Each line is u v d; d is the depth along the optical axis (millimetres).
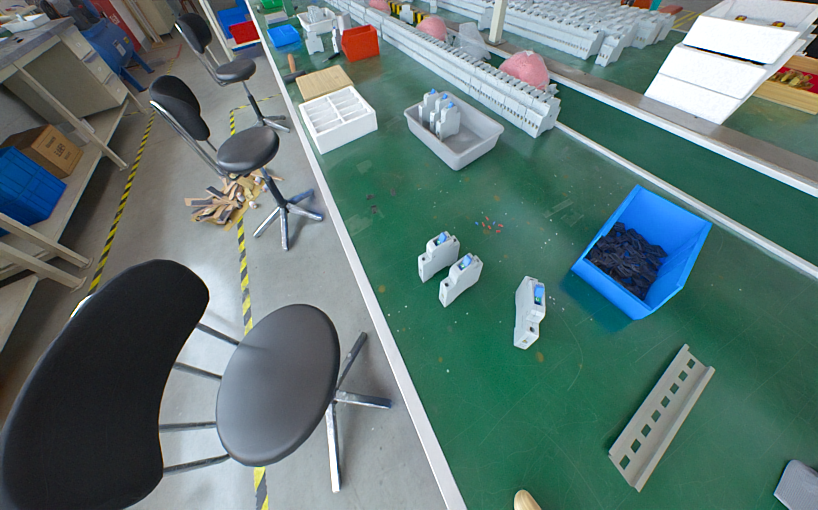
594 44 816
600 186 481
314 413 518
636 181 483
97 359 363
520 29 1012
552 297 357
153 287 431
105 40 2791
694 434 259
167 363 457
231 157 1111
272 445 489
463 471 255
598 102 667
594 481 244
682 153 521
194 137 949
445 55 799
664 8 3291
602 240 392
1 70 1428
